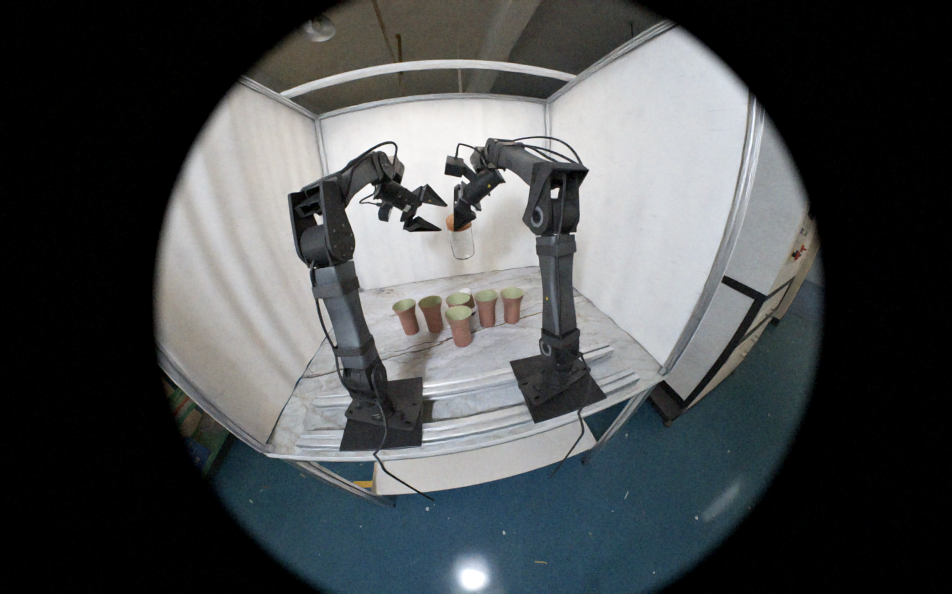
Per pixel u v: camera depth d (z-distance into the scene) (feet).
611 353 1.811
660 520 1.867
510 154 1.145
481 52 6.654
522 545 2.009
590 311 2.627
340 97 9.004
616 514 2.170
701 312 1.186
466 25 5.157
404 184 2.896
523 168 1.078
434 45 6.329
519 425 1.321
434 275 3.813
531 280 3.574
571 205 1.047
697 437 2.875
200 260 0.735
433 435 1.200
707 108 0.734
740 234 1.763
